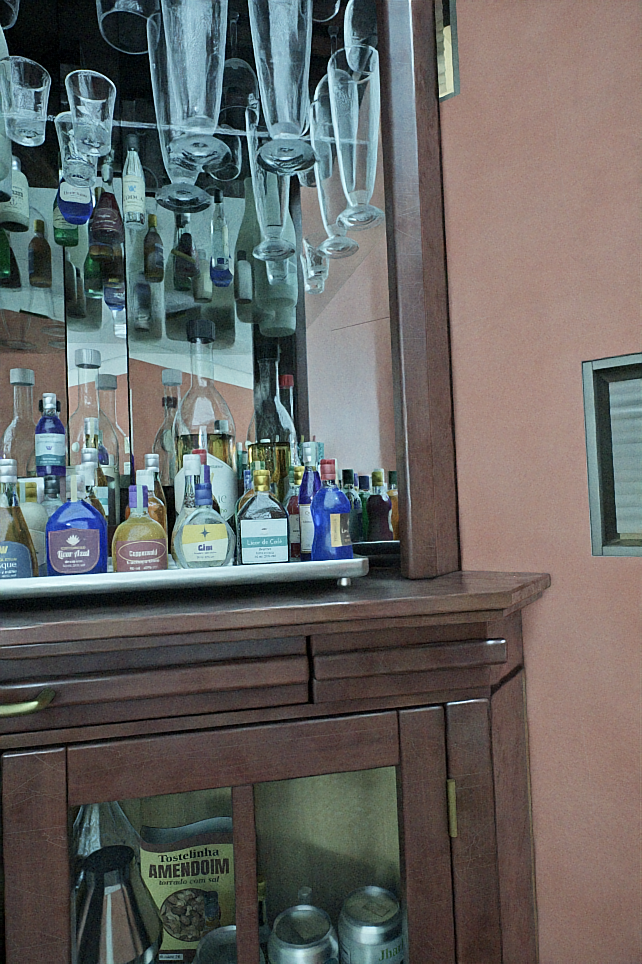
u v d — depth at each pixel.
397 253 0.572
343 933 0.574
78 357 0.819
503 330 0.616
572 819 0.577
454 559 0.616
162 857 0.688
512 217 0.611
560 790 0.583
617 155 0.557
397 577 0.589
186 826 0.725
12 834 0.438
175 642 0.435
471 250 0.635
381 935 0.561
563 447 0.583
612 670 0.558
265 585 0.568
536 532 0.597
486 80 0.627
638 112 0.548
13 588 0.455
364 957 0.558
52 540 0.478
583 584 0.572
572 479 0.578
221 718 0.468
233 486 0.709
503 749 0.531
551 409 0.589
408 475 0.565
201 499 0.507
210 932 0.560
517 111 0.609
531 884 0.577
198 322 0.713
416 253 0.575
